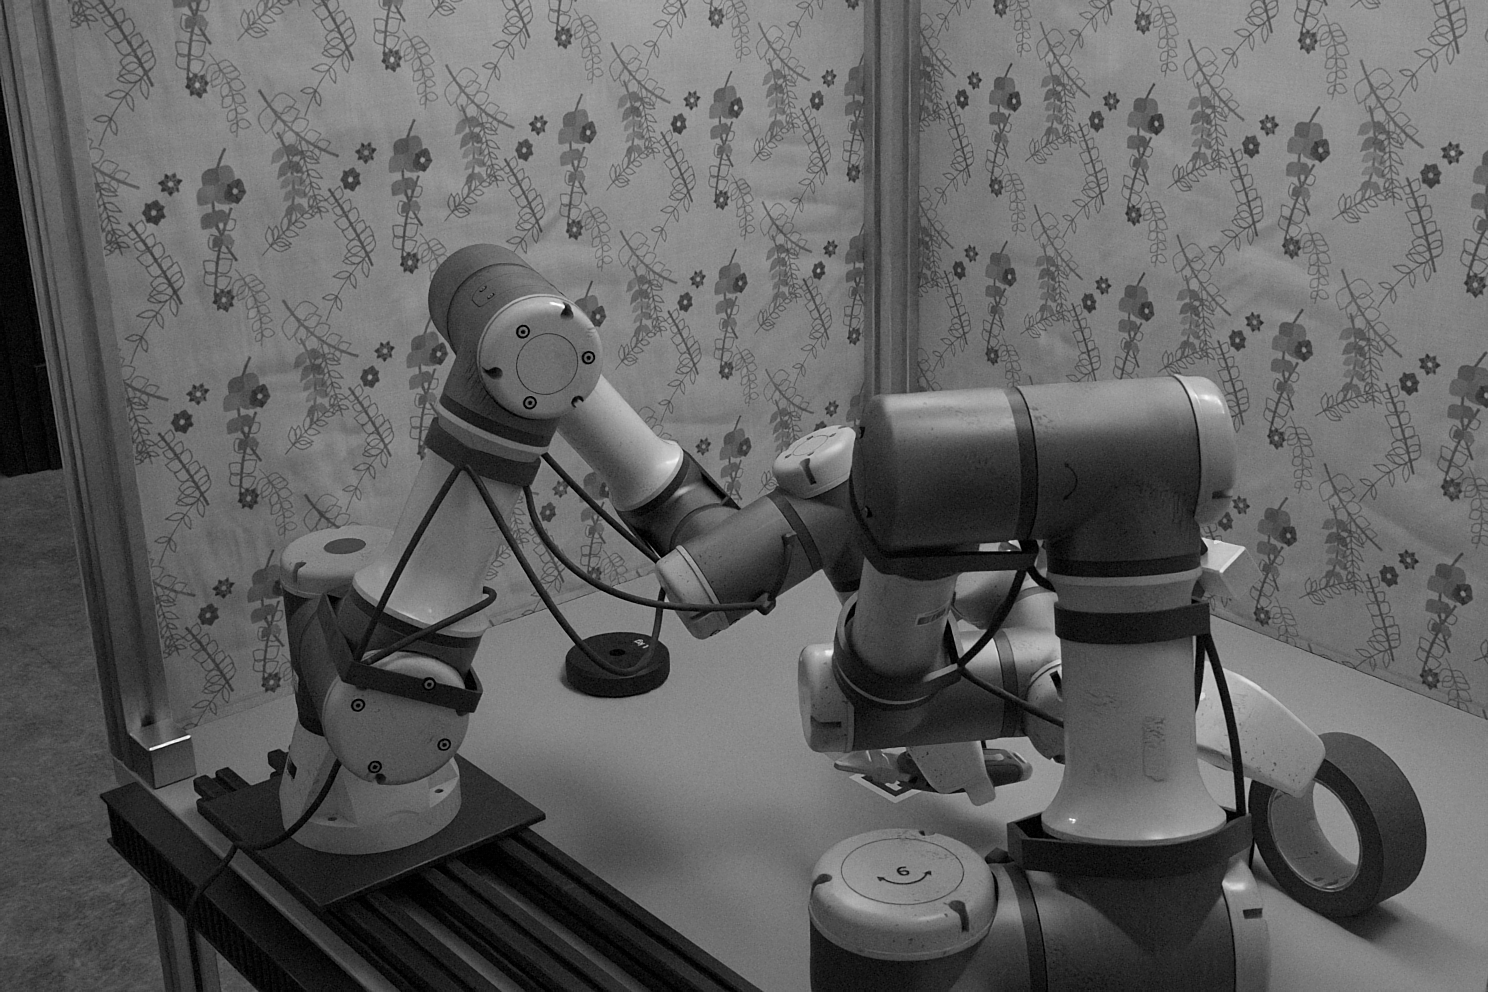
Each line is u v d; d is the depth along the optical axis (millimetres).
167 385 1521
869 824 1446
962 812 1460
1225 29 1608
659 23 1729
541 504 1787
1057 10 1741
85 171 1394
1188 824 929
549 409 1179
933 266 1947
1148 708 929
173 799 1505
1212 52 1623
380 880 1323
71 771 3243
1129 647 926
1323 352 1612
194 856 1432
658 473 1347
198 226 1502
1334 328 1598
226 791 1455
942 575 960
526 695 1656
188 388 1533
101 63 1421
